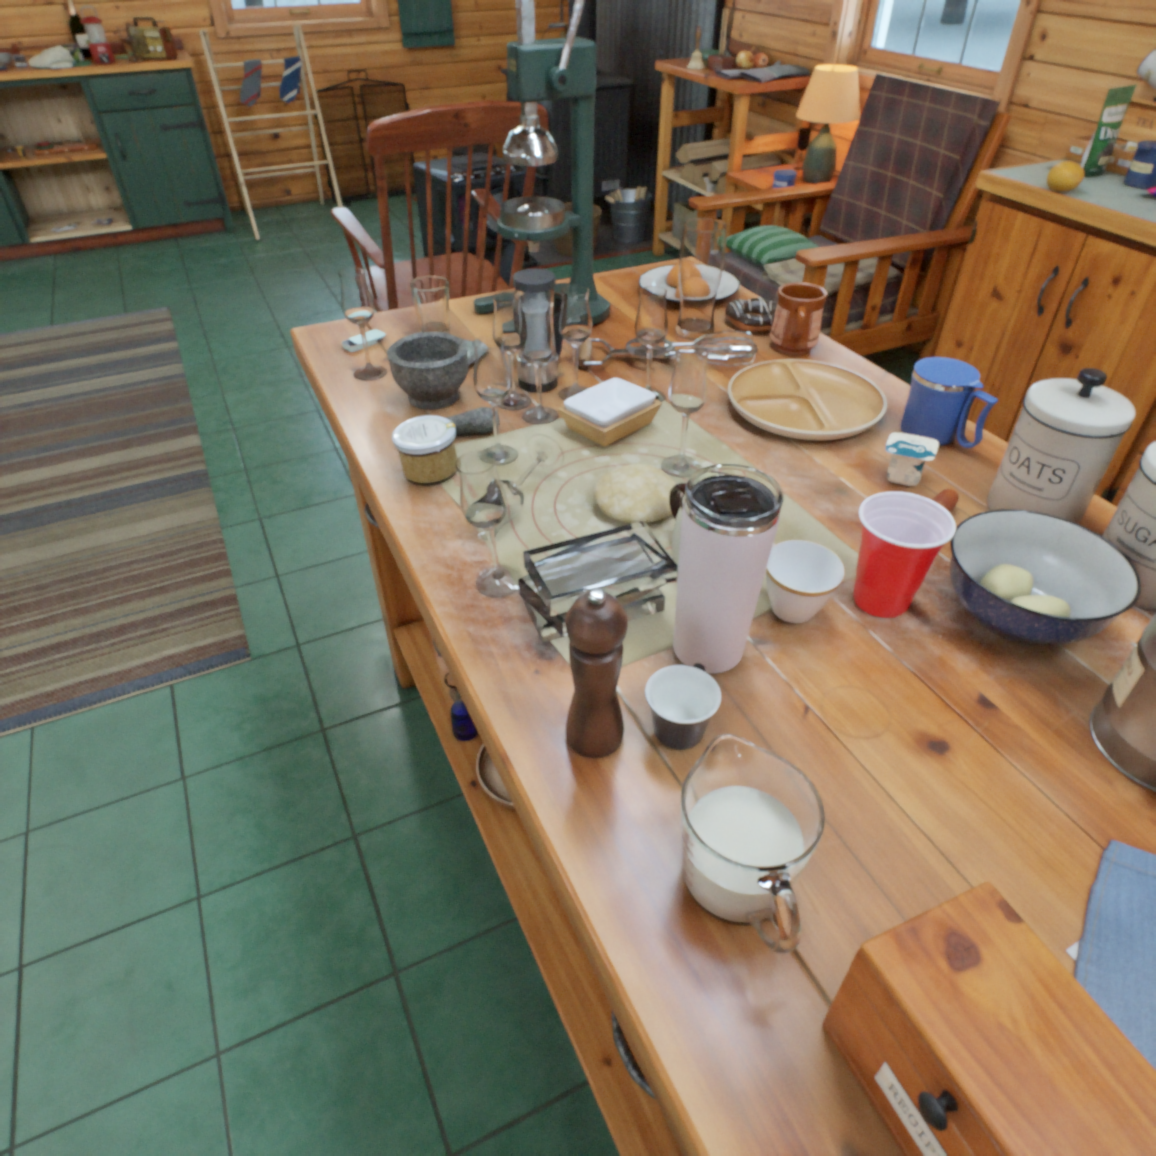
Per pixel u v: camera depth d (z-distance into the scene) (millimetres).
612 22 4776
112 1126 1301
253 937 1535
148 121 4229
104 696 1988
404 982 1470
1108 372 2160
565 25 4521
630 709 803
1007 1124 422
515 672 837
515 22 5092
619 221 4461
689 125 4378
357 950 1515
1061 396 942
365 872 1637
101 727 1922
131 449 2870
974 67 2961
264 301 3917
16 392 3201
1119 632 879
